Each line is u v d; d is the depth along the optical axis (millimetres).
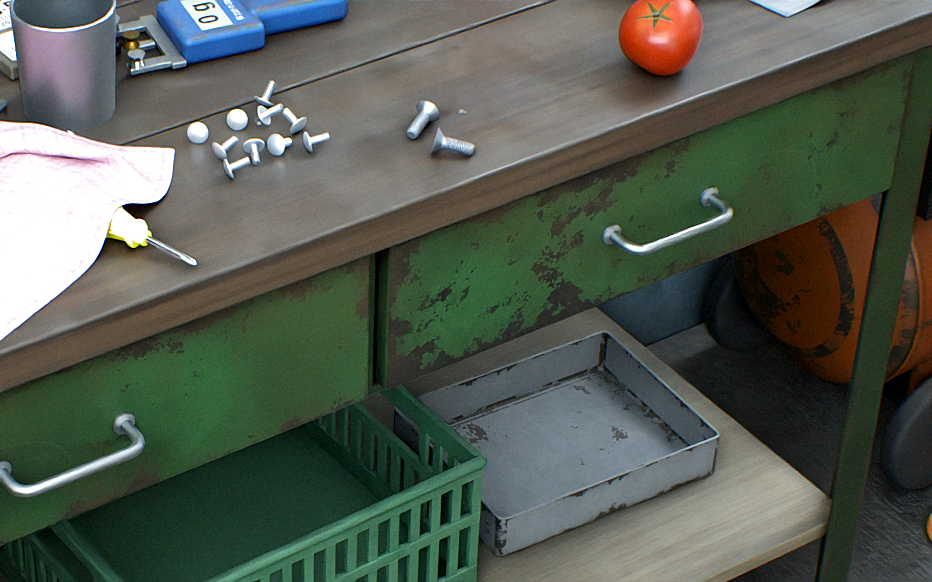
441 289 1898
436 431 2287
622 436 2513
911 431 2697
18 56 1867
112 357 1748
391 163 1852
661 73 1932
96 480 1805
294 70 1956
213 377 1814
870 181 2122
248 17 1973
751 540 2394
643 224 1988
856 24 2009
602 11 2026
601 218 1955
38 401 1732
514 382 2547
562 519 2388
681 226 2015
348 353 1880
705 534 2401
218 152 1847
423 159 1856
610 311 2927
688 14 1918
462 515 2305
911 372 2723
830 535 2412
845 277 2618
